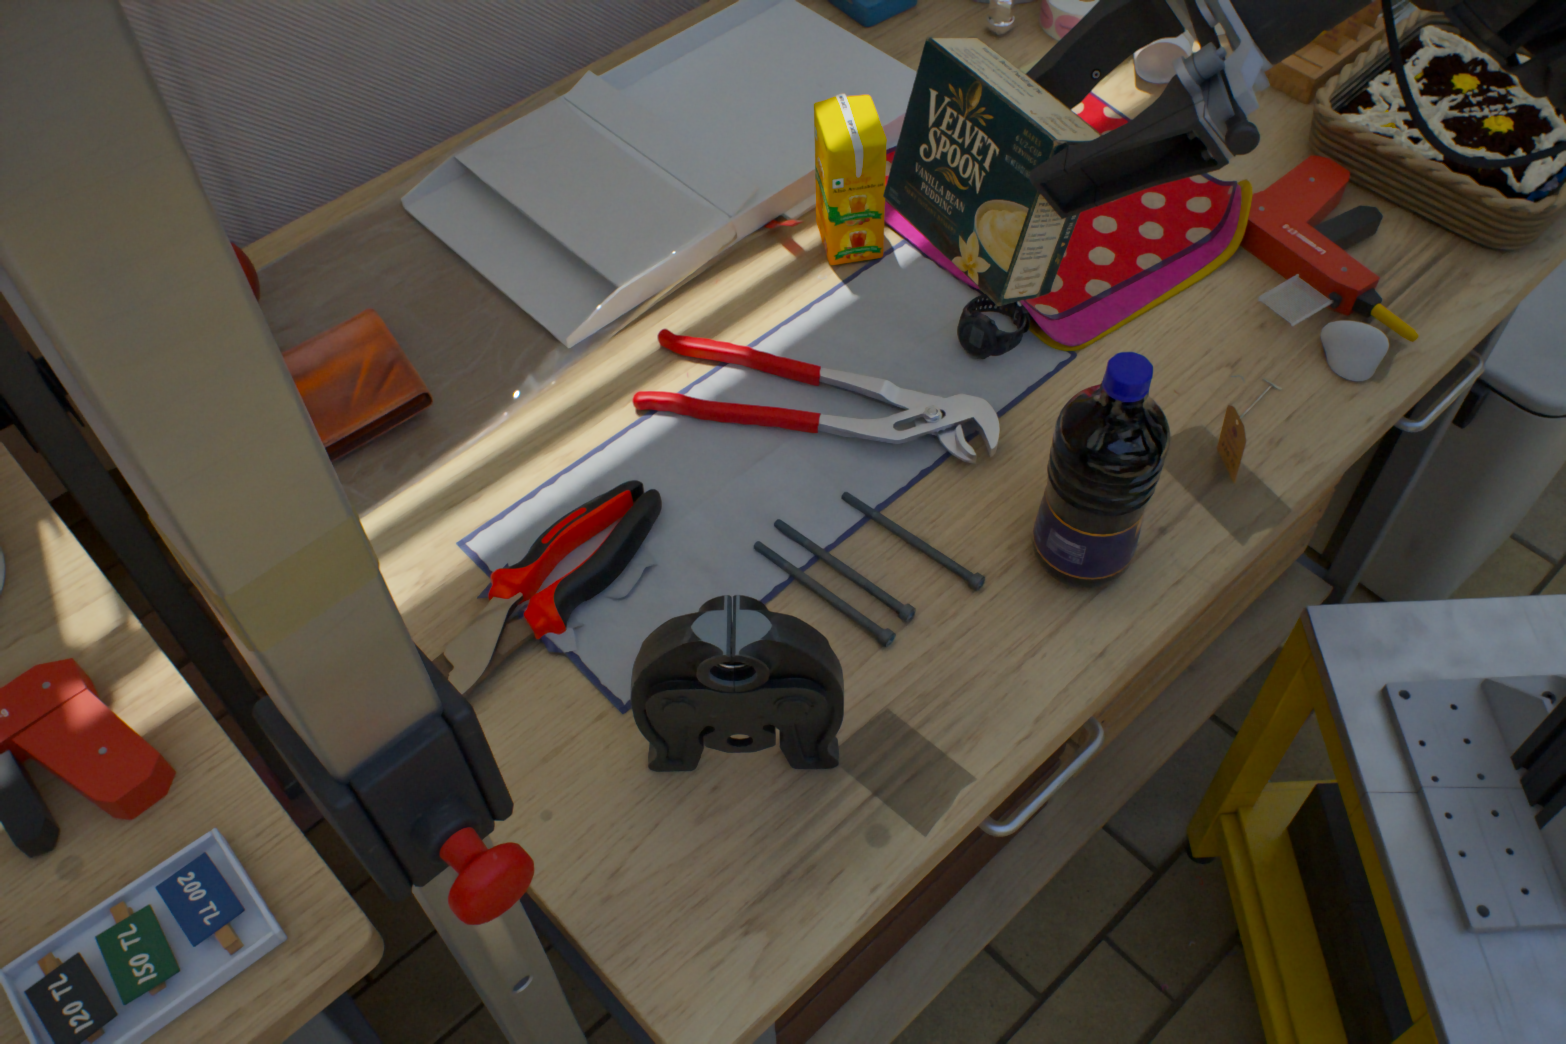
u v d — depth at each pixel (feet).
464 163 3.296
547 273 3.152
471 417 2.916
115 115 0.797
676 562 2.670
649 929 2.227
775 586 2.632
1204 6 1.858
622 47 4.041
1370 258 3.177
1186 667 4.682
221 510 1.038
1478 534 4.953
